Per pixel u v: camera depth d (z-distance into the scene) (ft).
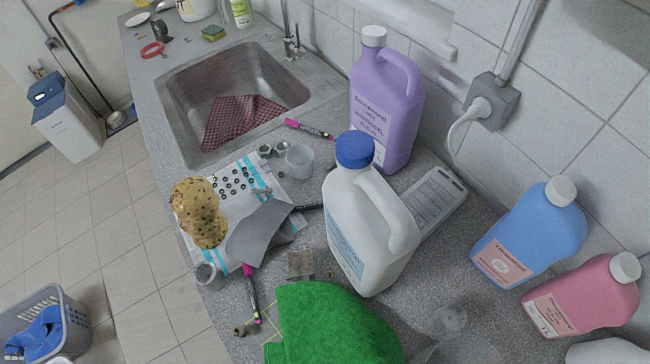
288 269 1.831
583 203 1.353
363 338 1.407
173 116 2.710
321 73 2.928
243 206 2.104
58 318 3.829
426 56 1.904
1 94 5.436
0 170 6.503
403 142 1.902
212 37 3.454
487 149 1.856
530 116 1.437
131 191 5.876
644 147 0.940
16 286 4.587
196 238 1.812
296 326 1.542
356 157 1.062
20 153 6.692
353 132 1.130
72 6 5.137
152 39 3.783
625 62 0.871
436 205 1.925
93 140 6.405
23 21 4.608
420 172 2.196
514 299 1.609
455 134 2.065
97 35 5.970
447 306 1.491
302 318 1.573
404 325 1.595
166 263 4.925
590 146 1.187
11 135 6.214
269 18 3.841
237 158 2.363
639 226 1.085
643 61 0.806
